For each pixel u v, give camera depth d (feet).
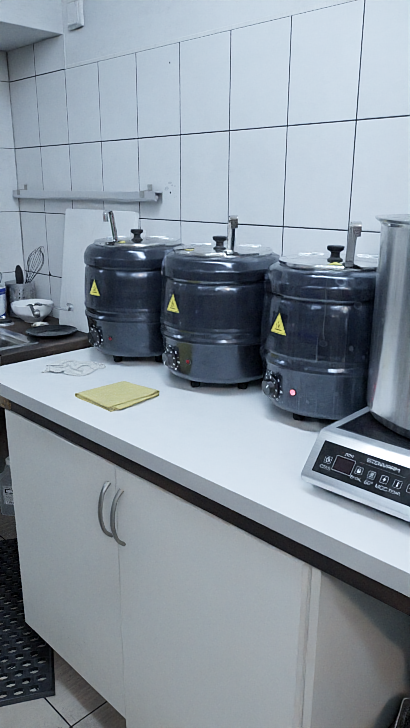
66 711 5.453
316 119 4.775
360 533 2.955
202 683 4.008
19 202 8.266
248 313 4.659
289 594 3.256
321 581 3.182
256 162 5.275
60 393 4.947
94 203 7.058
